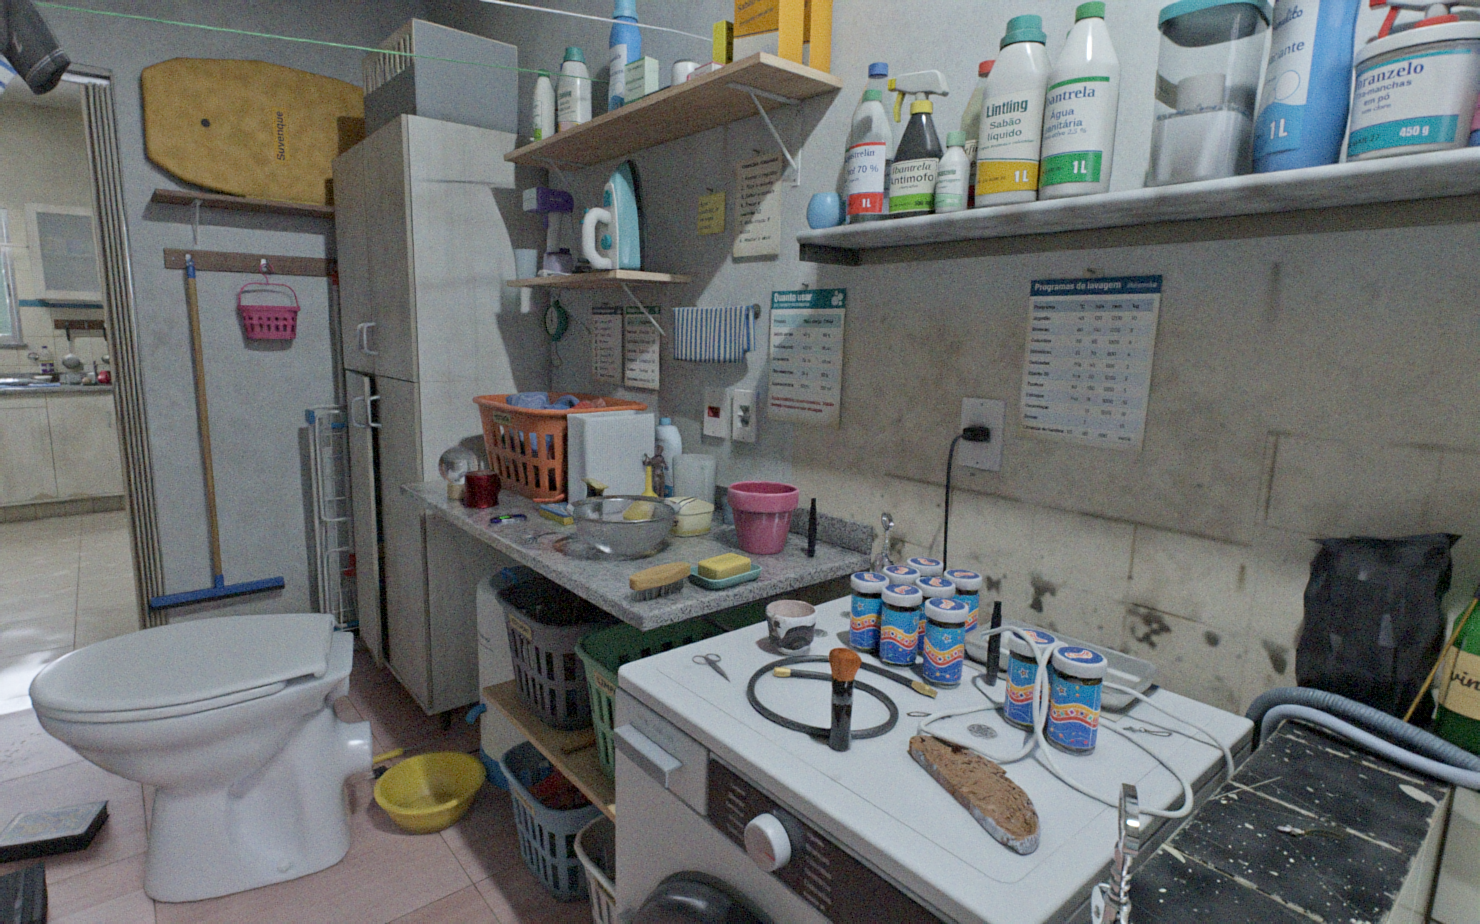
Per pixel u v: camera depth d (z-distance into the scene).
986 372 1.267
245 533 2.917
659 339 1.987
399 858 1.883
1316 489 0.931
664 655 1.091
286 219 2.853
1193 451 1.034
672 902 0.911
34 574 3.940
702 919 0.861
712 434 1.841
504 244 2.332
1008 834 0.687
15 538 4.582
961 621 0.980
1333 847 0.639
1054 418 1.176
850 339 1.490
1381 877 0.605
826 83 1.423
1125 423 1.094
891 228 1.194
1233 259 0.978
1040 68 1.013
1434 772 0.735
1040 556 1.220
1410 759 0.751
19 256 5.136
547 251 2.204
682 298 1.904
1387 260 0.861
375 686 2.776
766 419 1.702
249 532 2.925
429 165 2.162
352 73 2.921
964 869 0.664
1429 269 0.835
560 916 1.706
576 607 1.837
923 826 0.719
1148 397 1.068
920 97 1.168
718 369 1.818
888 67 1.364
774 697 0.968
